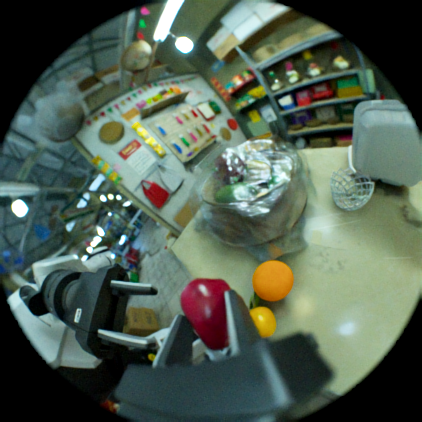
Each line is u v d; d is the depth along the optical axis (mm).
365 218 100
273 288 125
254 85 998
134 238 5424
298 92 712
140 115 894
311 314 95
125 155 947
